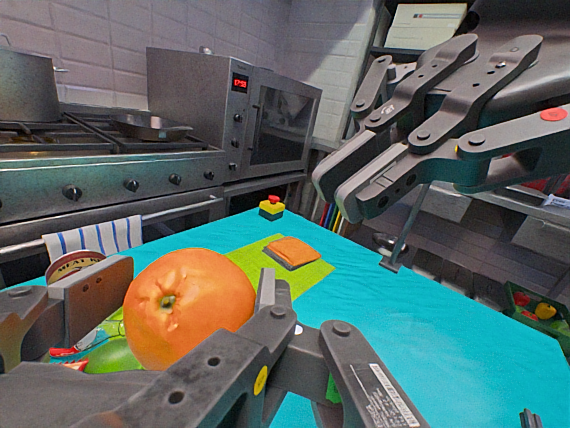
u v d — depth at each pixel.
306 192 2.266
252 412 0.053
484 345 0.550
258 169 1.371
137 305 0.094
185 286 0.097
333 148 1.691
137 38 1.253
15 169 0.592
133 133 0.876
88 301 0.090
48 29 1.008
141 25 1.245
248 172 1.315
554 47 0.107
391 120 0.123
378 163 0.108
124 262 0.110
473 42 0.119
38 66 0.792
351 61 1.783
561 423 0.422
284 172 1.704
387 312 0.585
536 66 0.105
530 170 0.097
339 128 1.975
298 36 1.976
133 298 0.098
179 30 1.390
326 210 1.990
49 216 0.688
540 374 0.508
